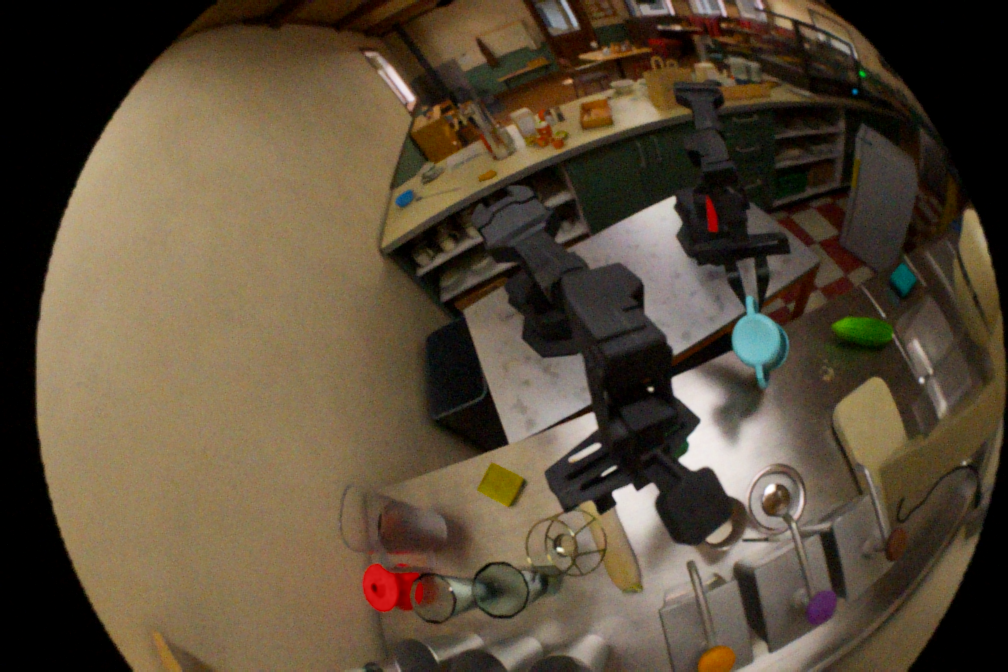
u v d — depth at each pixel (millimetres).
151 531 233
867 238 1060
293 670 341
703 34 3364
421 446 1177
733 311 662
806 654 241
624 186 1400
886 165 570
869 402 373
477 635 531
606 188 1401
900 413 343
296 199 906
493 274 1762
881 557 184
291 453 642
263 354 653
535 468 661
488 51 4172
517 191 433
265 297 700
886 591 197
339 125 1346
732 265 395
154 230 336
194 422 416
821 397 464
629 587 455
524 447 691
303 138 994
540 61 4455
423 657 452
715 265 726
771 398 517
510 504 633
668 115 1071
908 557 205
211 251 528
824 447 426
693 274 747
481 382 1840
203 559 317
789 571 260
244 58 511
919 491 249
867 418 366
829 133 1084
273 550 480
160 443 321
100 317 198
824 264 1359
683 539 195
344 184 1265
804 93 833
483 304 992
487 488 664
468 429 1361
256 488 511
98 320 193
